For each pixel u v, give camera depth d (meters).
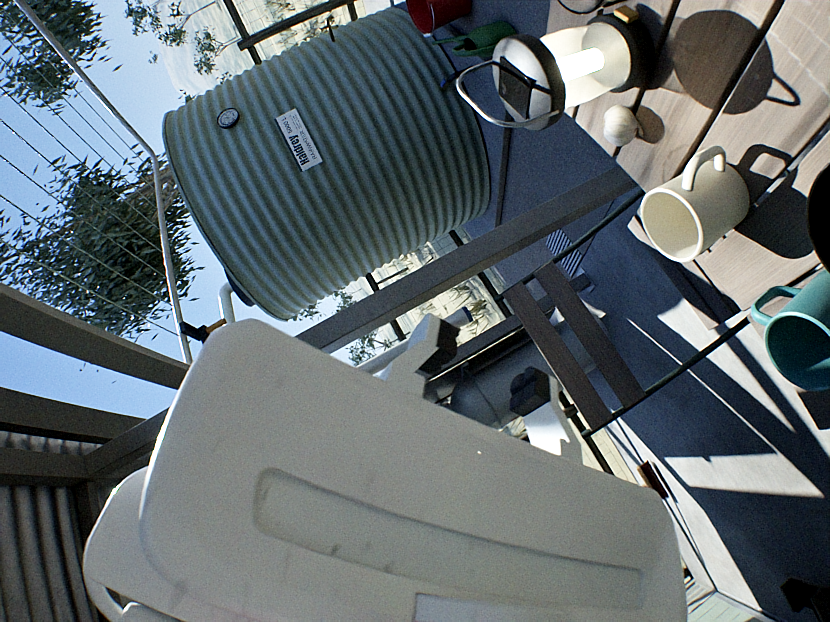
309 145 2.070
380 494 0.094
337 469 0.092
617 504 0.132
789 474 1.171
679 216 0.390
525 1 1.367
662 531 0.134
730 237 0.375
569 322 0.901
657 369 1.906
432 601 0.079
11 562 0.639
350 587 0.075
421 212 2.544
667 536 0.132
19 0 0.668
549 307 2.140
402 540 0.091
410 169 2.308
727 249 0.387
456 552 0.095
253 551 0.070
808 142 0.238
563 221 1.170
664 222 0.388
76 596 0.782
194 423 0.080
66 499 0.928
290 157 2.075
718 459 1.649
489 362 2.576
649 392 0.808
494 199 2.752
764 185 0.302
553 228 1.177
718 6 0.244
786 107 0.240
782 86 0.233
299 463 0.088
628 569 0.118
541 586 0.099
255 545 0.071
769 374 1.144
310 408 0.099
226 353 0.095
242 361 0.096
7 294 0.447
